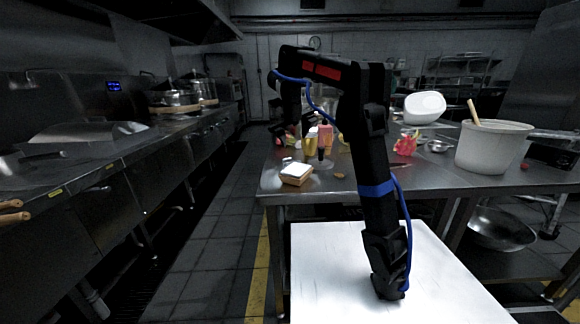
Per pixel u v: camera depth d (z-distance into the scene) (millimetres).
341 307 387
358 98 311
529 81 2162
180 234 1650
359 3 4639
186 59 3638
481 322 358
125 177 1114
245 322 1029
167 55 3063
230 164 2997
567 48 1860
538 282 1195
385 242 353
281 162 948
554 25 1945
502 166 761
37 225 717
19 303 663
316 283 433
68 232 815
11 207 578
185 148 1750
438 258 486
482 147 758
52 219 763
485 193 717
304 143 977
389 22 4822
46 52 1521
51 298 751
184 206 2004
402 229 375
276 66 5129
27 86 1291
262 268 1323
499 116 2485
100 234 951
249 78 5225
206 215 1860
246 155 3332
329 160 940
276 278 907
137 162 1198
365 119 326
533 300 1100
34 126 1346
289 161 958
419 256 493
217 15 2546
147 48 2628
